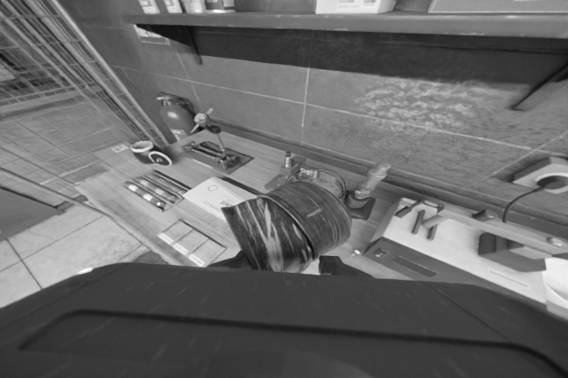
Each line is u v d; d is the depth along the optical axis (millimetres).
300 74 542
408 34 367
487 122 414
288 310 64
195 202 581
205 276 85
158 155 724
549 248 321
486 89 373
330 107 578
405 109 476
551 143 388
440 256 396
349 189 666
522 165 445
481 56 342
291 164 579
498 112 391
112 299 66
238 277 86
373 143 603
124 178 729
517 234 331
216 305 66
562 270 426
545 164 399
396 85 444
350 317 62
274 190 168
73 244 1419
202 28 584
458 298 76
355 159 698
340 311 65
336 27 280
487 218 336
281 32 479
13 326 53
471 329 59
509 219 552
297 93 598
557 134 373
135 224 574
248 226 125
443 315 65
